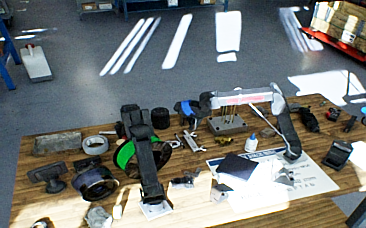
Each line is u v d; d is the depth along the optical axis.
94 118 2.979
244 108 1.722
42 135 1.534
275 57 4.110
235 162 1.338
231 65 3.923
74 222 1.115
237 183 1.262
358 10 4.195
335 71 3.765
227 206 1.170
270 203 1.178
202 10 5.895
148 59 4.088
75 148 1.412
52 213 1.147
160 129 1.563
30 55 3.351
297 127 1.574
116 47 4.428
